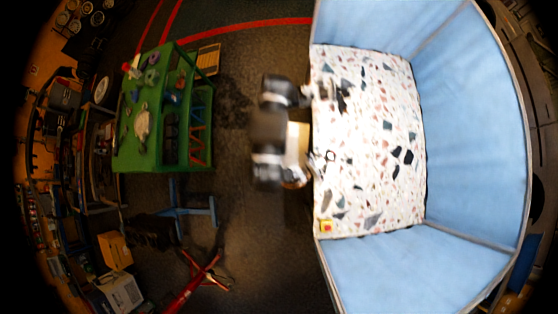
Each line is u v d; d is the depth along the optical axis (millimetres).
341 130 970
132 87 838
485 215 411
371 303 349
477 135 510
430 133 916
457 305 177
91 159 1288
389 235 875
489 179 422
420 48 840
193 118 1630
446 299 226
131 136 801
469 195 555
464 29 425
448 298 226
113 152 752
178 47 948
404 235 803
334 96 698
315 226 913
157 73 813
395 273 483
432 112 876
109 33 1901
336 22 812
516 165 259
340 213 921
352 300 377
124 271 1317
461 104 606
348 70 1012
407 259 546
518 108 230
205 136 1612
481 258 297
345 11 706
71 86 1337
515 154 266
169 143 1070
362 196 932
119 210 794
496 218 334
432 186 885
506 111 306
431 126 894
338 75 1007
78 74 1401
